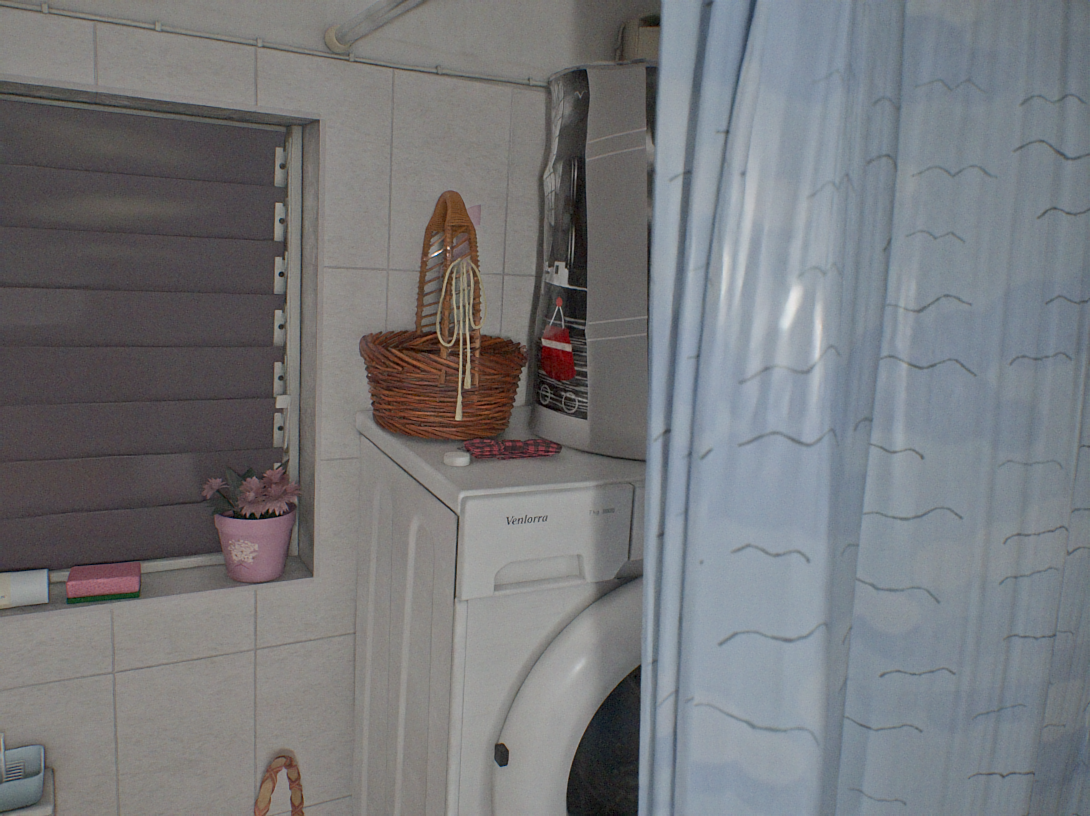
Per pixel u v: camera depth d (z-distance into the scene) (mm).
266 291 1401
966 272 601
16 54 1075
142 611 1270
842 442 482
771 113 441
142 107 1252
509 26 1384
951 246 599
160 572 1371
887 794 643
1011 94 585
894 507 623
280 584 1363
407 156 1336
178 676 1313
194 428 1379
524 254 1463
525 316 1485
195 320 1350
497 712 998
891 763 639
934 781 648
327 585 1402
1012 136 589
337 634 1426
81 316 1273
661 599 511
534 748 970
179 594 1293
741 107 445
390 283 1360
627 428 1115
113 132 1246
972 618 629
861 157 458
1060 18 590
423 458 1063
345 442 1372
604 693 994
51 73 1096
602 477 1026
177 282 1333
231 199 1339
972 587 626
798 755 481
